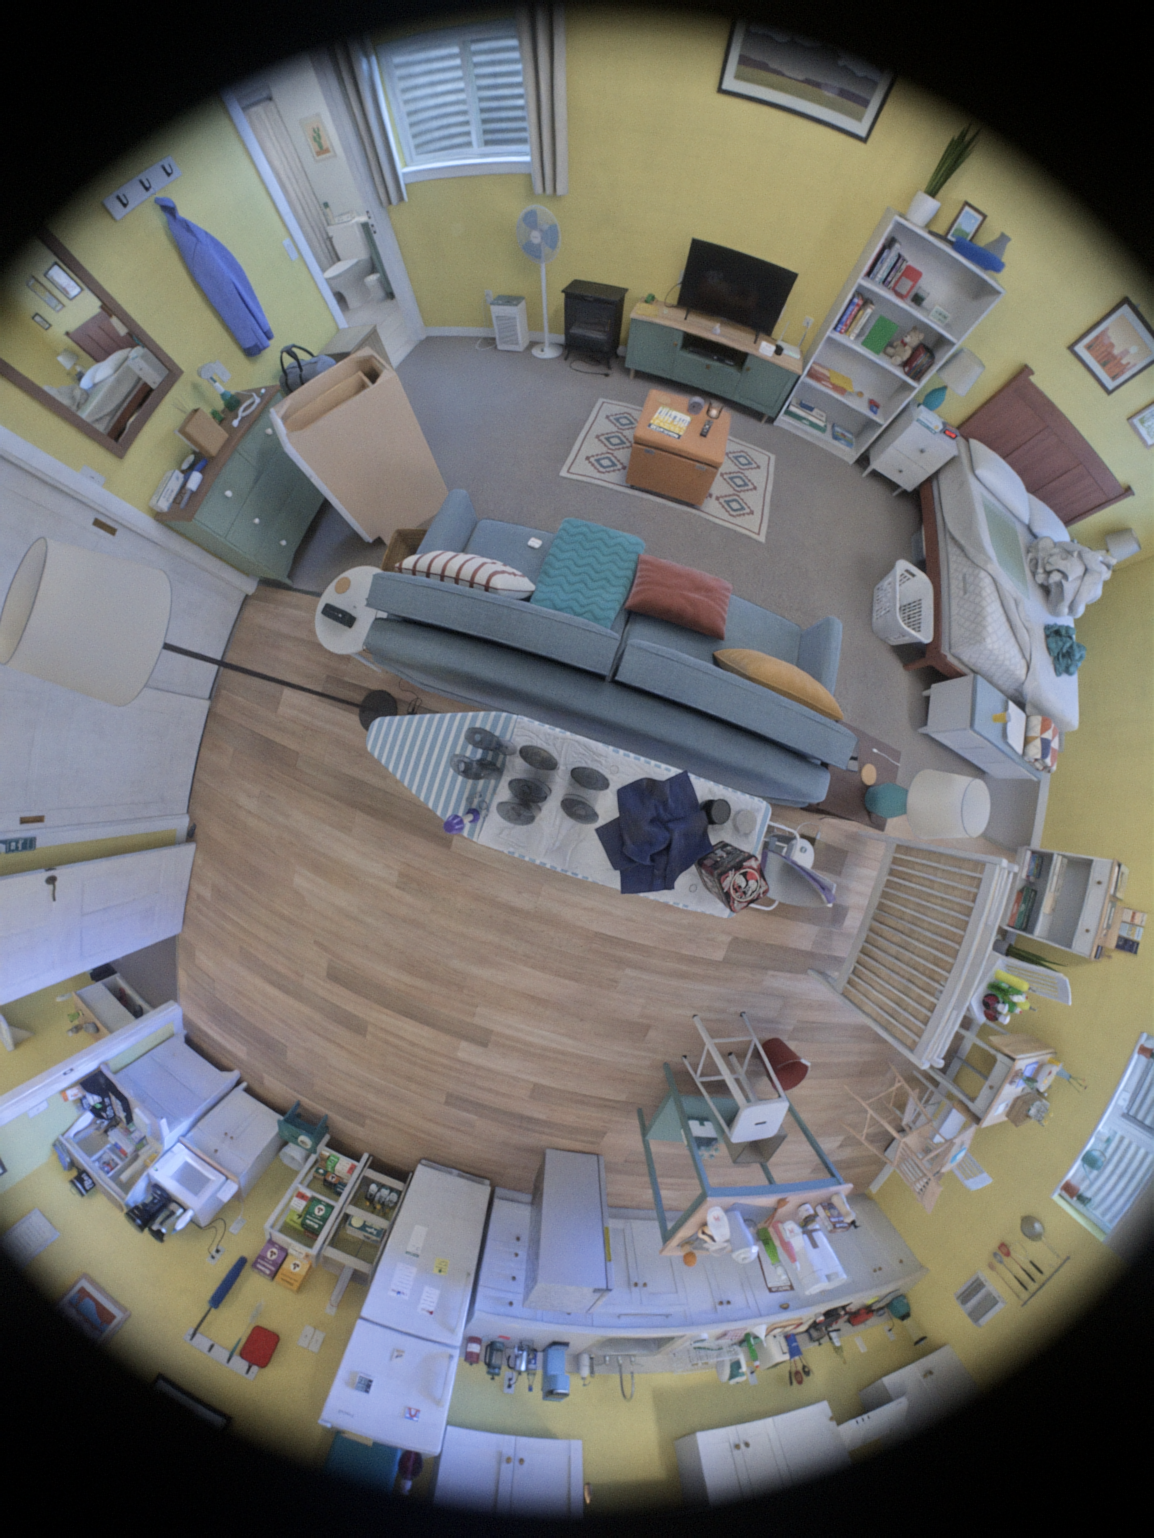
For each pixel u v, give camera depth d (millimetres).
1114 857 1039
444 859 1707
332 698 1315
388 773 1721
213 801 1697
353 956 1677
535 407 1823
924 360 921
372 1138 1612
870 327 996
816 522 1811
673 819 813
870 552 1811
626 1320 791
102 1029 1149
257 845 1692
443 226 979
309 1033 1646
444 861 1707
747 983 1695
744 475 1812
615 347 1705
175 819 1577
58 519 545
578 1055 1669
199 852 1681
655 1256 1213
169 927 1530
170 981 1629
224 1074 1513
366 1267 848
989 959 1321
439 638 942
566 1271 850
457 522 1206
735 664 1093
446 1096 1643
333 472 1139
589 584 1266
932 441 1268
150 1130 850
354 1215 1120
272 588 1755
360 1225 1086
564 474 1789
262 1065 1620
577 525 1267
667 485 1663
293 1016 1648
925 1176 858
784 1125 1647
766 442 1835
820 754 889
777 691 965
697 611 1210
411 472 1411
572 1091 1657
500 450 1804
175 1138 935
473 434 1809
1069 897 1294
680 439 1375
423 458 1376
